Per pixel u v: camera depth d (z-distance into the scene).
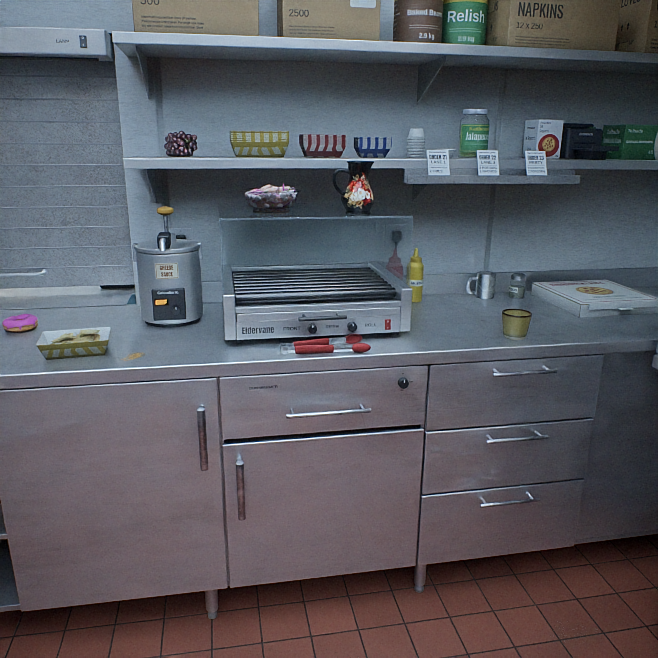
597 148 2.011
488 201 2.318
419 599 2.027
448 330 1.917
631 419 1.959
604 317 2.075
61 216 2.223
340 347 1.696
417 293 2.233
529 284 2.422
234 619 1.935
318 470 1.778
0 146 2.117
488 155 1.957
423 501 1.880
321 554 1.870
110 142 2.179
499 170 1.976
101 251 2.286
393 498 1.856
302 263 2.258
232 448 1.706
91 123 2.149
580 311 2.064
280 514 1.800
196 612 1.962
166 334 1.853
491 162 1.958
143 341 1.787
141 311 1.946
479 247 2.368
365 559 1.906
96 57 1.890
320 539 1.852
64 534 1.691
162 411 1.635
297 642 1.848
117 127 2.168
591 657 1.799
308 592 2.055
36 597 1.735
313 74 2.067
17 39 1.789
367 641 1.854
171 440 1.665
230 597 2.028
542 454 1.909
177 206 2.116
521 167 1.987
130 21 1.919
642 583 2.105
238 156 1.914
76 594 1.755
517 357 1.782
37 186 2.177
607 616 1.957
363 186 1.765
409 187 2.246
